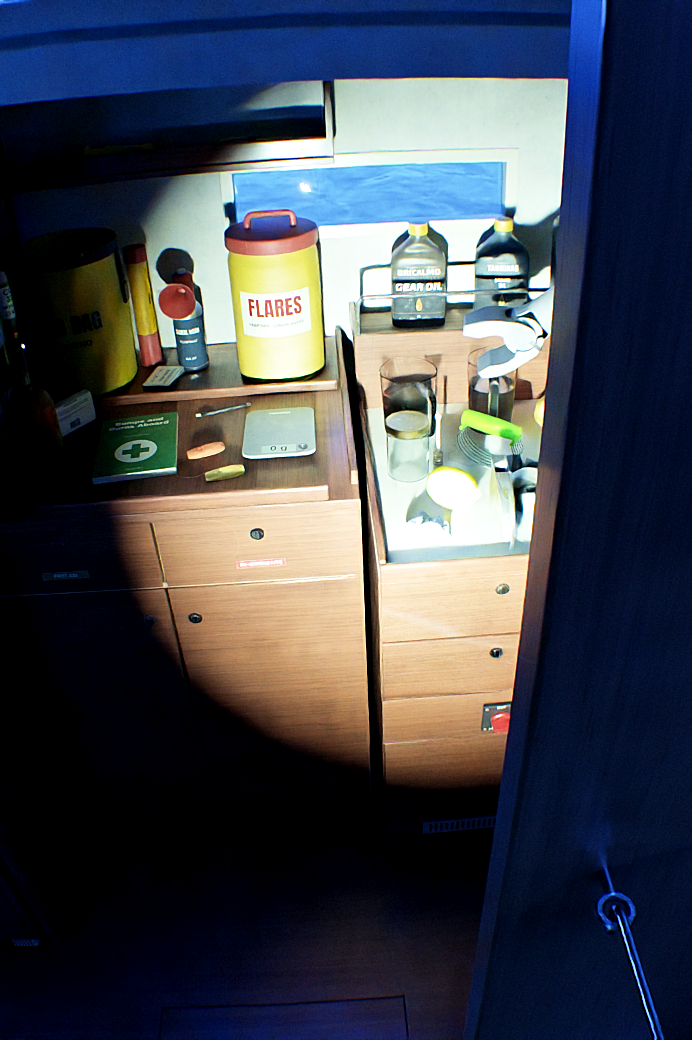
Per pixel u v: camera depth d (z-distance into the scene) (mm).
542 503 251
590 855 340
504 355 1385
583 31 174
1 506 1298
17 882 1493
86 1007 1531
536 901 360
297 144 1483
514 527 1314
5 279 1388
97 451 1460
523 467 1472
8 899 1503
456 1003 1525
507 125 1655
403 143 1668
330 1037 1479
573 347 208
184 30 905
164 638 1484
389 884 1756
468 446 1620
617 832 331
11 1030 1488
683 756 304
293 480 1376
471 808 1711
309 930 1671
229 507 1318
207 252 1767
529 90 1618
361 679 1574
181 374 1740
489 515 1426
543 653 266
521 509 1425
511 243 1675
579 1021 453
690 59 165
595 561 244
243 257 1535
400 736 1558
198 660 1521
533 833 326
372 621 1687
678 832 336
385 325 1785
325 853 1829
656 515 236
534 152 1686
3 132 1599
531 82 1610
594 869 347
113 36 901
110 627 1462
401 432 1458
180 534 1354
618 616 258
